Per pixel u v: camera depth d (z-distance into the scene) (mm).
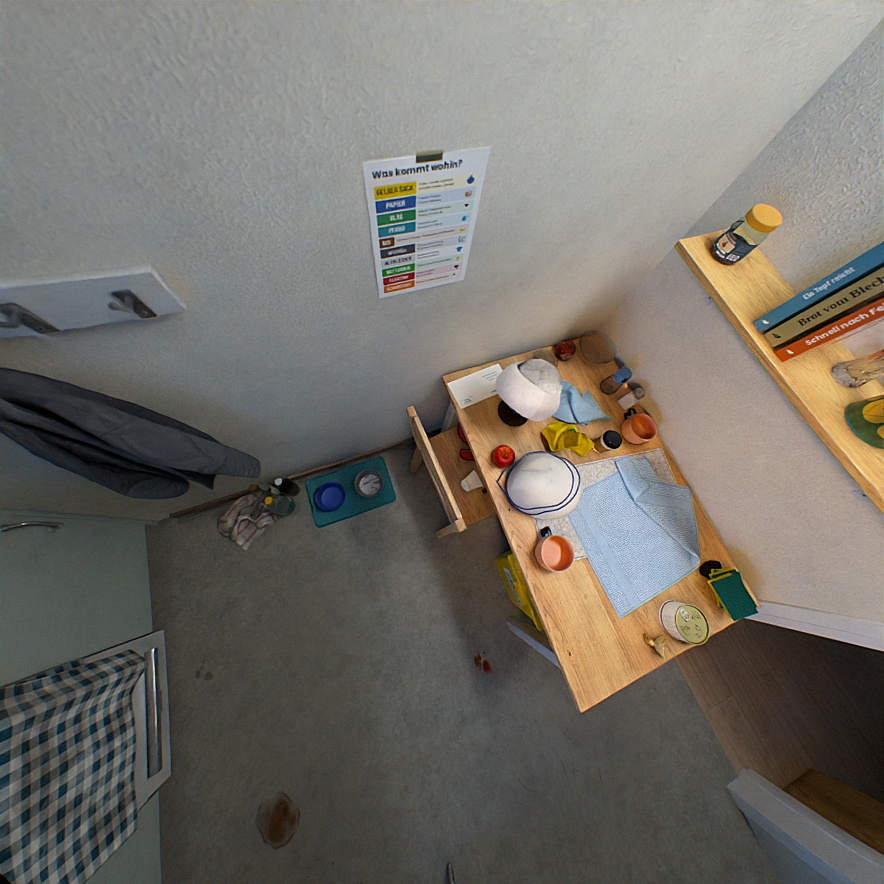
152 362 706
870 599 873
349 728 1440
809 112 728
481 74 459
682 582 1101
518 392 963
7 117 361
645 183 753
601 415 1255
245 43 365
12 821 788
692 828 1495
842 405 705
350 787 1381
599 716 1579
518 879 1364
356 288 724
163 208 468
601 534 1113
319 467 1744
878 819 1385
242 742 1385
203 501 1593
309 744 1407
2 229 438
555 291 1028
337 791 1372
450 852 1360
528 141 565
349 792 1376
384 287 751
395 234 634
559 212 736
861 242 709
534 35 446
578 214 763
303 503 1728
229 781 1345
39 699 905
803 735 1677
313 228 566
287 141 447
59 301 517
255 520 1659
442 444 1470
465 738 1481
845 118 689
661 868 1437
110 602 1248
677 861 1452
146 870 1140
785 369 721
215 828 1302
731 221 889
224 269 575
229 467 1060
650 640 1010
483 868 1359
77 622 1123
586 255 916
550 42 459
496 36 432
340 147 474
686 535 1146
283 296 672
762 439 970
